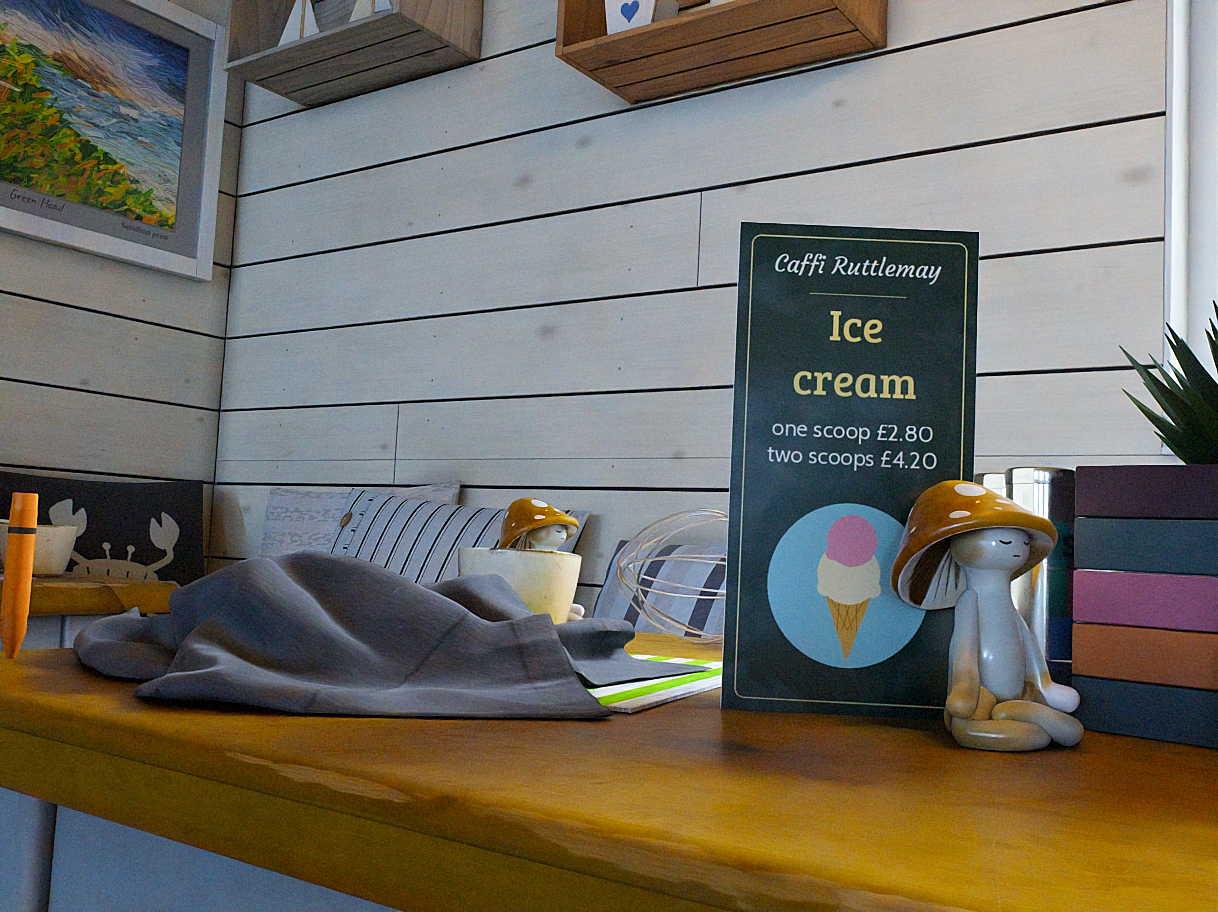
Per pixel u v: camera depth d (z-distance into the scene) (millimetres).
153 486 2085
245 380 2277
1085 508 470
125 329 2145
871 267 486
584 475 1762
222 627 464
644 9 1548
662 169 1731
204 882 401
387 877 295
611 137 1794
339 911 362
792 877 237
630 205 1759
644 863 254
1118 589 458
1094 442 1332
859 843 259
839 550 477
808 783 325
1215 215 1397
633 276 1743
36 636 1209
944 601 459
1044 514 508
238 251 2332
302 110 2263
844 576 476
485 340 1909
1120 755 403
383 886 296
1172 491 448
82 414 2074
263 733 362
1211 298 1391
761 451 481
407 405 2003
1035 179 1401
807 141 1591
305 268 2201
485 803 288
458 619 497
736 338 485
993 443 1401
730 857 248
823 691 472
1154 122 1327
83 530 1929
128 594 1252
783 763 355
